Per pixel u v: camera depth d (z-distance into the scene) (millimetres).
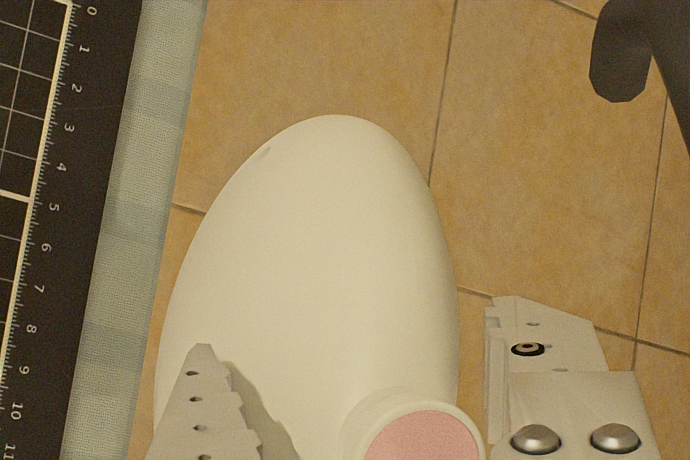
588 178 1791
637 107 1842
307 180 291
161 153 451
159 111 451
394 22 1635
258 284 285
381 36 1625
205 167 1498
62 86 430
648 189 1848
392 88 1631
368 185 284
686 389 1877
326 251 277
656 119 1860
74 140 432
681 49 100
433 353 268
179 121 456
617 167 1819
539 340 272
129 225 444
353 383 263
